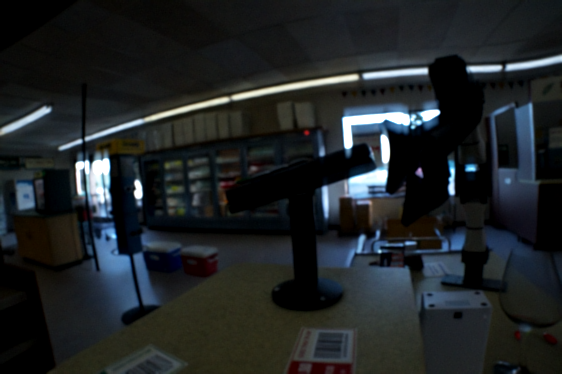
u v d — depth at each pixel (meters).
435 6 2.159
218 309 0.307
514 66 3.274
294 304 0.298
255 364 0.202
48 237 3.287
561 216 2.623
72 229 3.710
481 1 2.021
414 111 4.896
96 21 2.003
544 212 2.689
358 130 5.363
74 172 8.774
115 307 2.397
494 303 0.562
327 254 3.987
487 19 2.294
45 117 4.467
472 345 0.340
